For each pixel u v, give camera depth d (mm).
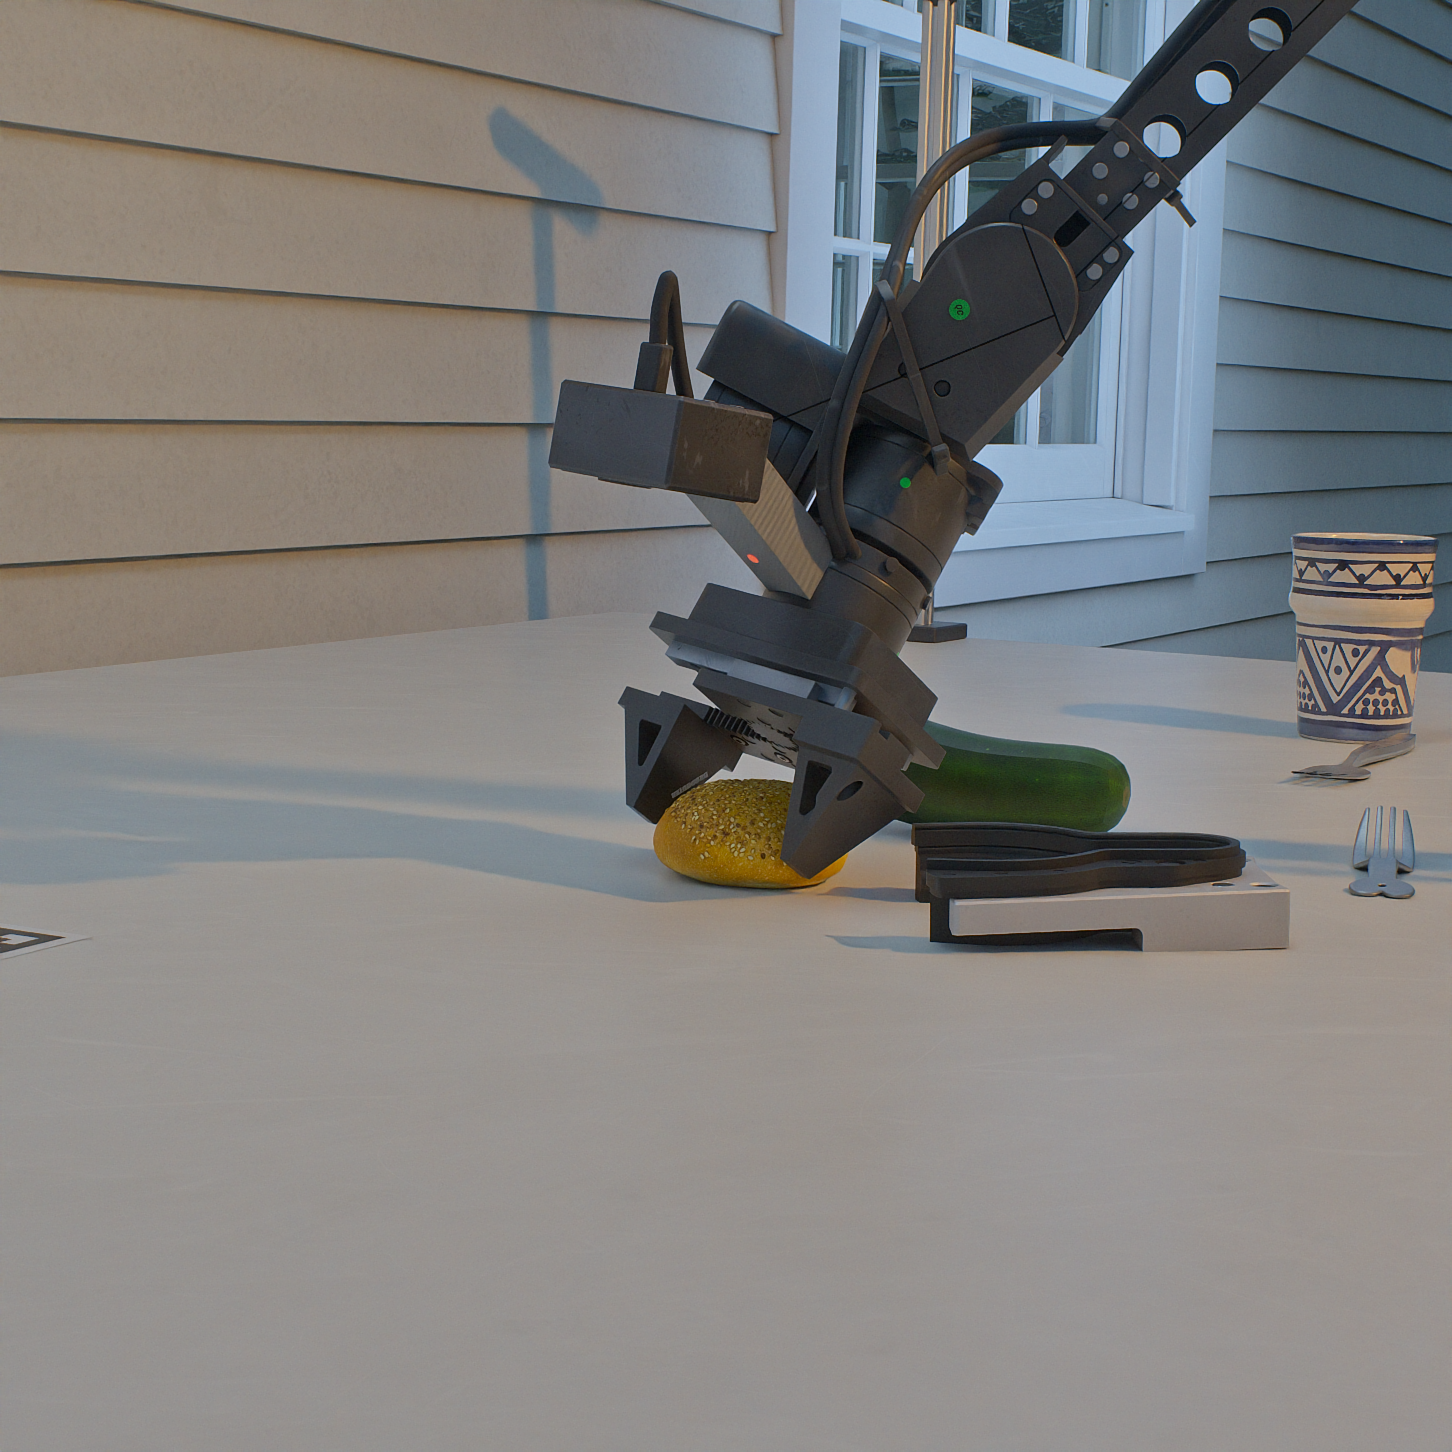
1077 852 967
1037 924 896
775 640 1002
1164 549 3886
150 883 977
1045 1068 742
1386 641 1480
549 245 2437
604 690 1653
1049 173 994
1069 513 3646
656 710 1047
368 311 2214
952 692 1699
